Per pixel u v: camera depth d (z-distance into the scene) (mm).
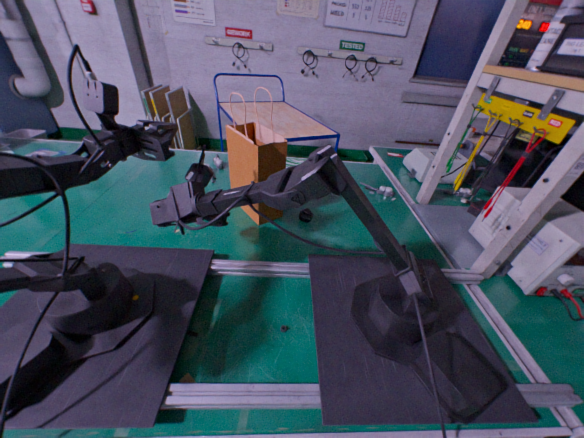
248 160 723
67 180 365
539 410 463
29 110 2663
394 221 919
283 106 2079
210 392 418
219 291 607
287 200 358
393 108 3050
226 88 2847
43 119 2824
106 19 2231
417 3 2447
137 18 2439
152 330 481
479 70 756
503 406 431
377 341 495
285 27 2525
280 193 355
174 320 501
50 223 743
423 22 2541
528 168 940
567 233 593
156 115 2491
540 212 578
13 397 370
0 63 2370
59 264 418
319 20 2500
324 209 940
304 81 2832
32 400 379
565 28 601
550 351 560
